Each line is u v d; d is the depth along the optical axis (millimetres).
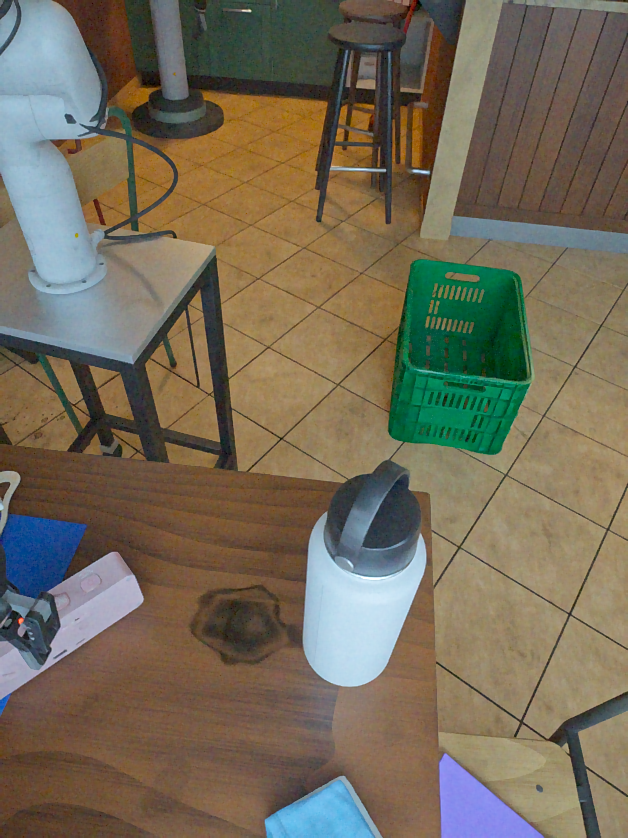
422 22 3684
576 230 2467
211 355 1178
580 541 1513
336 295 2223
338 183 2878
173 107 3153
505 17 1932
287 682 541
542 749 768
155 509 667
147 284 926
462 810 709
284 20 3332
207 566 620
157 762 492
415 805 477
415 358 1964
